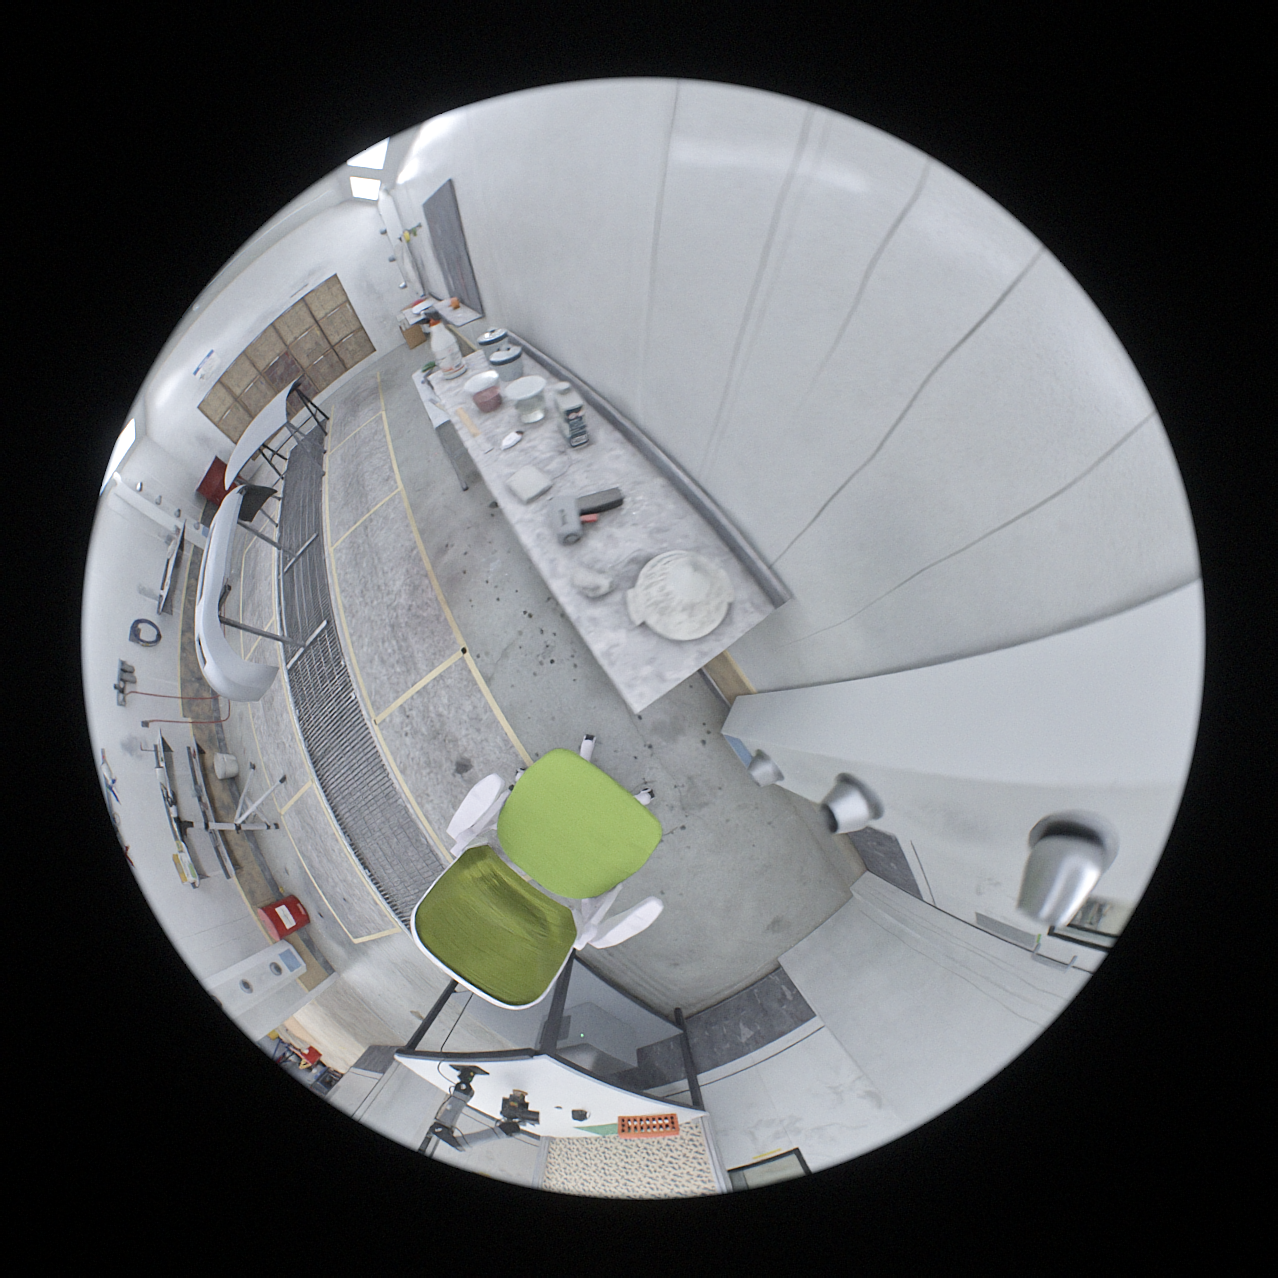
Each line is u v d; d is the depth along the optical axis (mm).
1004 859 138
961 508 199
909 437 208
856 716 455
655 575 541
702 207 125
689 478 631
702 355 358
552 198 172
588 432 686
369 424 1836
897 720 352
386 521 1602
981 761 184
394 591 1502
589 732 1413
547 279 423
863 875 1265
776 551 541
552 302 492
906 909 819
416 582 1521
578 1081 289
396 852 1229
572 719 1422
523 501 632
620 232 218
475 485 1677
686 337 349
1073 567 93
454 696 1405
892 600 360
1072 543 87
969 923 452
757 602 608
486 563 1566
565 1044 569
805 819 1358
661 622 545
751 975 1105
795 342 234
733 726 1045
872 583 380
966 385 114
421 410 1859
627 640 577
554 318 546
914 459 219
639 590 564
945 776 227
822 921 1201
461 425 687
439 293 1078
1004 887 307
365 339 1778
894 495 271
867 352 178
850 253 93
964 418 139
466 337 1308
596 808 890
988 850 166
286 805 1097
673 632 550
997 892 333
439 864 1194
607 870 844
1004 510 151
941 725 266
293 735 1235
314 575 1511
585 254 298
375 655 1415
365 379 2066
